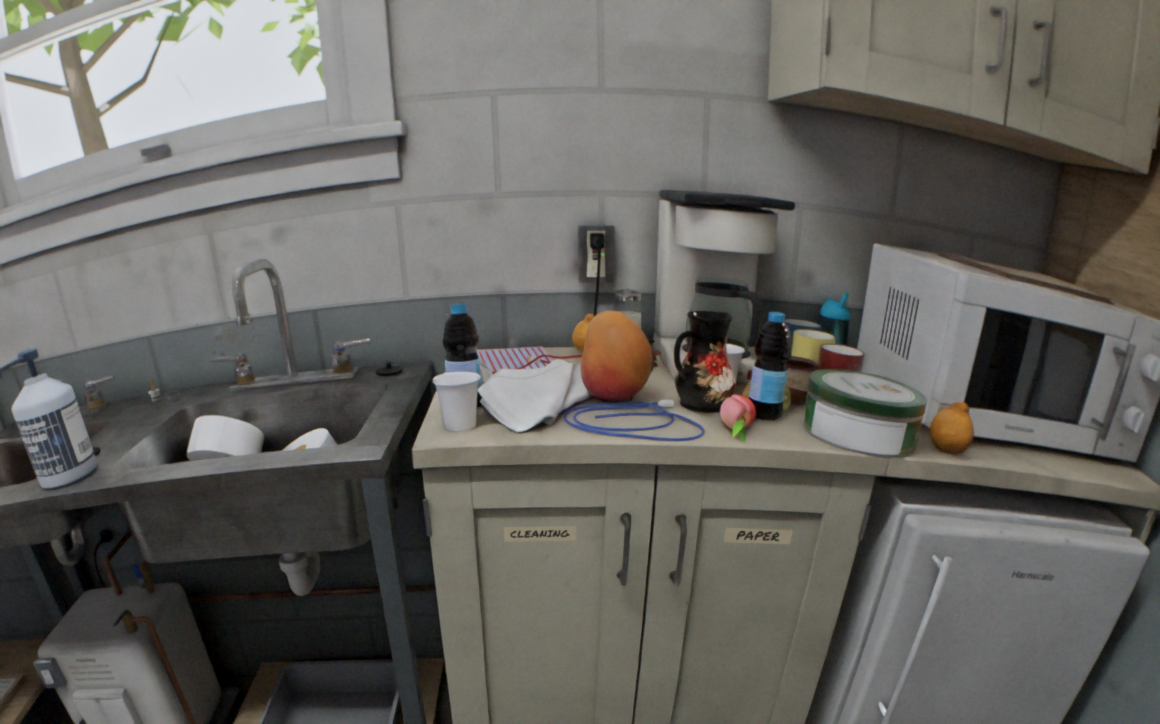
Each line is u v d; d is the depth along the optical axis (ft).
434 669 6.070
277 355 4.537
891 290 3.288
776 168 3.517
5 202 3.654
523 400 3.354
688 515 3.273
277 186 3.681
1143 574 3.222
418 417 4.702
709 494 3.189
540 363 4.081
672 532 3.343
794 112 3.250
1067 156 2.693
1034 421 2.981
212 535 3.700
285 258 4.057
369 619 6.158
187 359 4.530
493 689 4.130
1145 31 1.775
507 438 3.097
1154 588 3.139
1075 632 3.302
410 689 4.154
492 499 3.269
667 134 3.445
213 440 3.993
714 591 3.595
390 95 3.298
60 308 4.181
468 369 3.278
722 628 3.755
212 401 4.273
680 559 3.319
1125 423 2.857
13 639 6.396
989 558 3.050
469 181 3.720
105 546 5.645
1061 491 2.919
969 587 3.178
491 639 3.879
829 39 2.276
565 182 3.704
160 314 4.282
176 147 3.558
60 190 3.610
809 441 3.045
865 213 3.635
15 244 3.765
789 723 4.185
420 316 4.352
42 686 5.643
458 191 3.766
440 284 4.197
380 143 3.514
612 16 2.953
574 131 3.475
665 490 3.190
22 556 5.701
